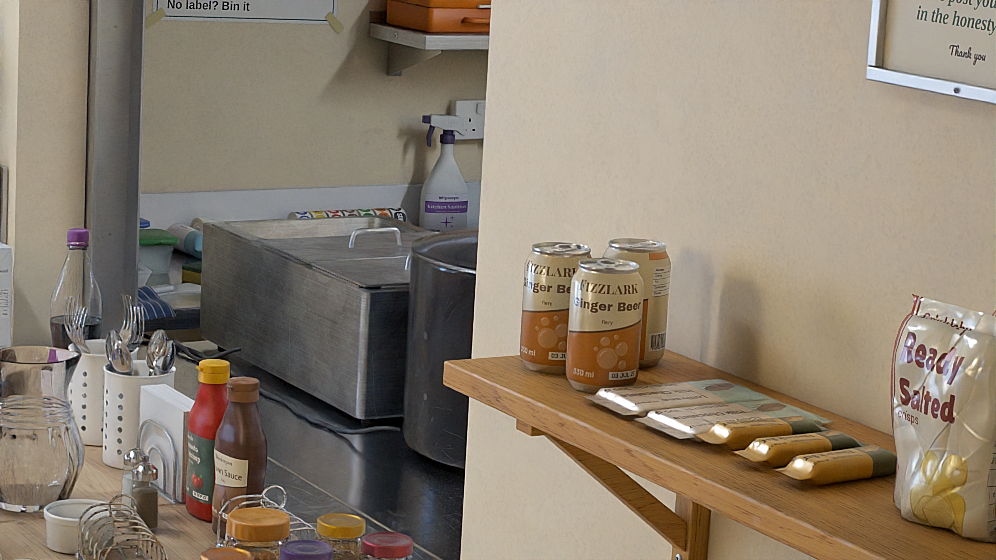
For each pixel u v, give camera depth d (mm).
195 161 5041
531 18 2557
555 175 2532
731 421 2016
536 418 2129
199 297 4520
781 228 2205
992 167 1961
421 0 5038
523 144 2584
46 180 3978
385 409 3662
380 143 5258
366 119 5229
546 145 2544
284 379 3859
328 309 3711
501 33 2611
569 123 2504
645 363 2278
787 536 1826
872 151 2090
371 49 5202
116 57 4019
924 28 2014
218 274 4056
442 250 3426
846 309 2131
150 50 4942
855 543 1764
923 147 2033
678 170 2340
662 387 2154
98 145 4033
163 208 5016
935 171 2021
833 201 2139
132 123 4038
